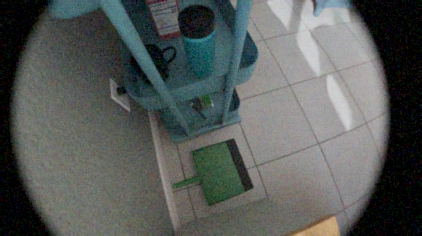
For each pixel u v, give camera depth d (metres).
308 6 1.062
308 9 1.052
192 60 0.385
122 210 0.348
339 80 0.862
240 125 0.828
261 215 0.500
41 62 0.235
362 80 0.850
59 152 0.232
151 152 0.675
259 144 0.789
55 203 0.193
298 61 0.919
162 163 0.740
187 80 0.456
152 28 0.532
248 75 0.408
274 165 0.752
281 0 1.093
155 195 0.571
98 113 0.378
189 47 0.342
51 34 0.269
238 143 0.799
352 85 0.846
